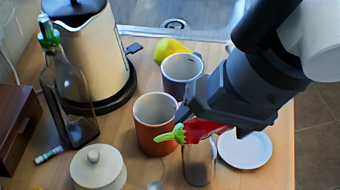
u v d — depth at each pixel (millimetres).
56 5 792
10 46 994
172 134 606
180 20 1375
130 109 918
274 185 784
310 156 1895
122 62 893
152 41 1057
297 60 453
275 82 470
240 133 642
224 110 556
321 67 409
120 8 1304
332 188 1791
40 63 1025
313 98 2111
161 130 774
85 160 747
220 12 1394
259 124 577
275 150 833
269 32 434
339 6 397
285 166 809
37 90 968
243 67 488
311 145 1933
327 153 1901
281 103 508
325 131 1979
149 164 826
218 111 557
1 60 963
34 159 830
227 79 534
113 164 744
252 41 445
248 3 1234
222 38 1046
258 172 803
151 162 829
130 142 862
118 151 769
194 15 1390
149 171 816
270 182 789
